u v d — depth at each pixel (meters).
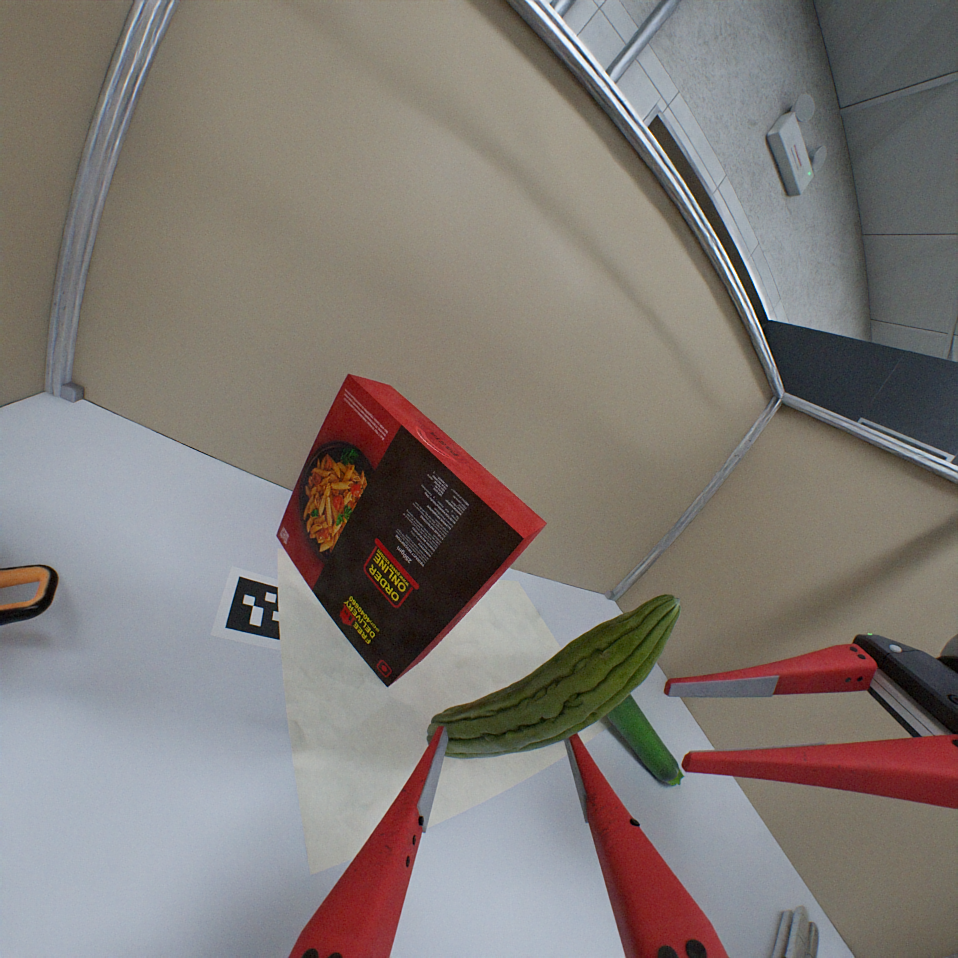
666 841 0.255
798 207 0.823
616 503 0.624
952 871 0.166
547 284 0.381
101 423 0.272
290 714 0.205
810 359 0.869
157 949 0.069
